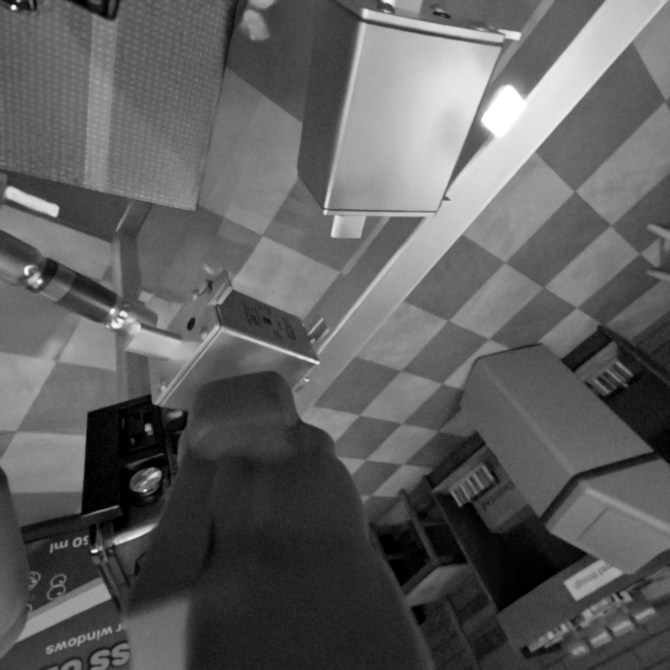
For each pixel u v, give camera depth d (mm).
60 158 133
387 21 115
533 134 198
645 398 2433
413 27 118
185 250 1223
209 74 132
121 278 576
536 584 2595
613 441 1802
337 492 50
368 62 118
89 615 213
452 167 148
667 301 2321
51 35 116
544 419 1849
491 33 126
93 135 132
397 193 147
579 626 2241
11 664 196
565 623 2108
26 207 599
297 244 1331
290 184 1201
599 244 1839
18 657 198
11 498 74
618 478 1688
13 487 1595
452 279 1676
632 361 2369
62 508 1757
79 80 123
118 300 161
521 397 1923
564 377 2027
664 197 1783
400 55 120
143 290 468
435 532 3112
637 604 2213
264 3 945
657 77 1409
